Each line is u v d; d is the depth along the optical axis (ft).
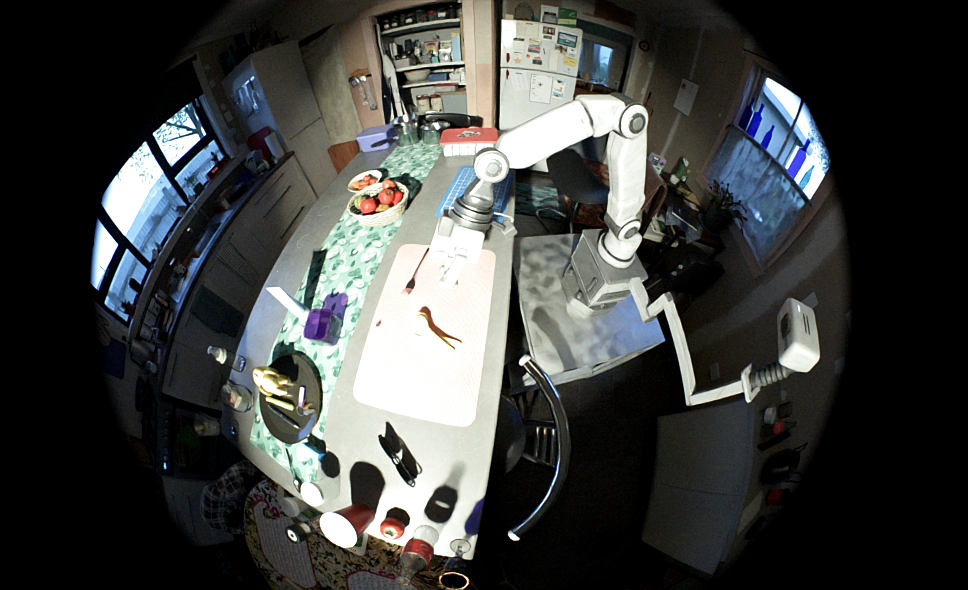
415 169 3.160
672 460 2.515
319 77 3.991
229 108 2.578
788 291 1.283
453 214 1.110
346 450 1.370
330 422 1.479
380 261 2.272
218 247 3.006
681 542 1.024
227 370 3.284
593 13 3.002
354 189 2.904
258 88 2.522
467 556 0.927
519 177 7.878
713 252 3.568
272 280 2.238
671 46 2.434
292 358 1.714
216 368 2.943
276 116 3.545
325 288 2.134
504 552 1.548
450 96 5.300
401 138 3.490
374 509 1.125
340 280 2.176
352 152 6.308
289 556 0.801
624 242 1.675
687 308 4.183
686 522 1.271
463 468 1.337
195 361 2.331
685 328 4.534
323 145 5.916
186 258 2.573
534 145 0.880
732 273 2.920
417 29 4.024
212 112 2.041
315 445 1.358
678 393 3.843
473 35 3.252
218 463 2.114
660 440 3.121
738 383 0.623
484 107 5.185
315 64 3.532
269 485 1.318
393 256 2.299
